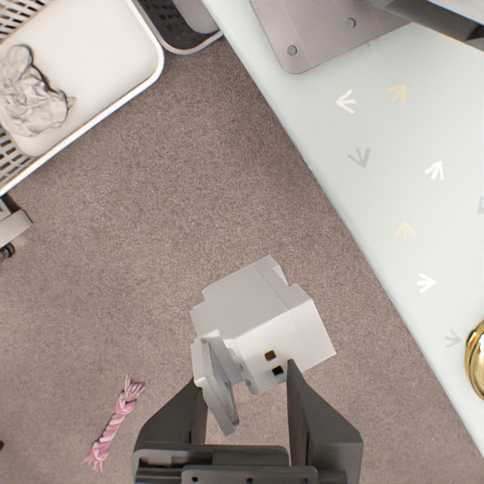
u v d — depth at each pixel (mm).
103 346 1376
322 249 1294
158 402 1415
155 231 1292
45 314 1357
